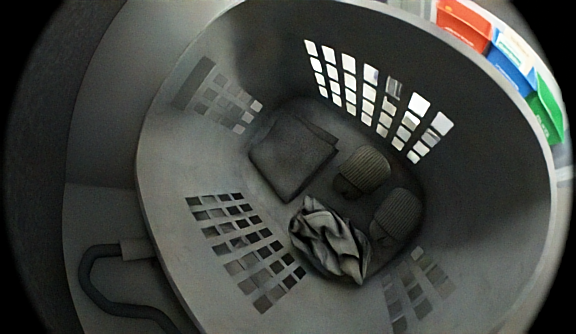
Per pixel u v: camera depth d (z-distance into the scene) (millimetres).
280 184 349
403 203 234
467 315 58
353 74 200
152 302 208
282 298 228
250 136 430
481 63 50
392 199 247
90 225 198
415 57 102
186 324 221
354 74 198
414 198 231
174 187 275
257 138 429
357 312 208
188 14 188
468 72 65
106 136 229
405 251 248
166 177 277
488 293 53
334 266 265
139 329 144
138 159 245
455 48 61
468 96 81
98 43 104
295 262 312
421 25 72
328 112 357
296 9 151
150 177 250
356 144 325
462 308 70
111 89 184
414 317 117
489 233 91
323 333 184
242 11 192
